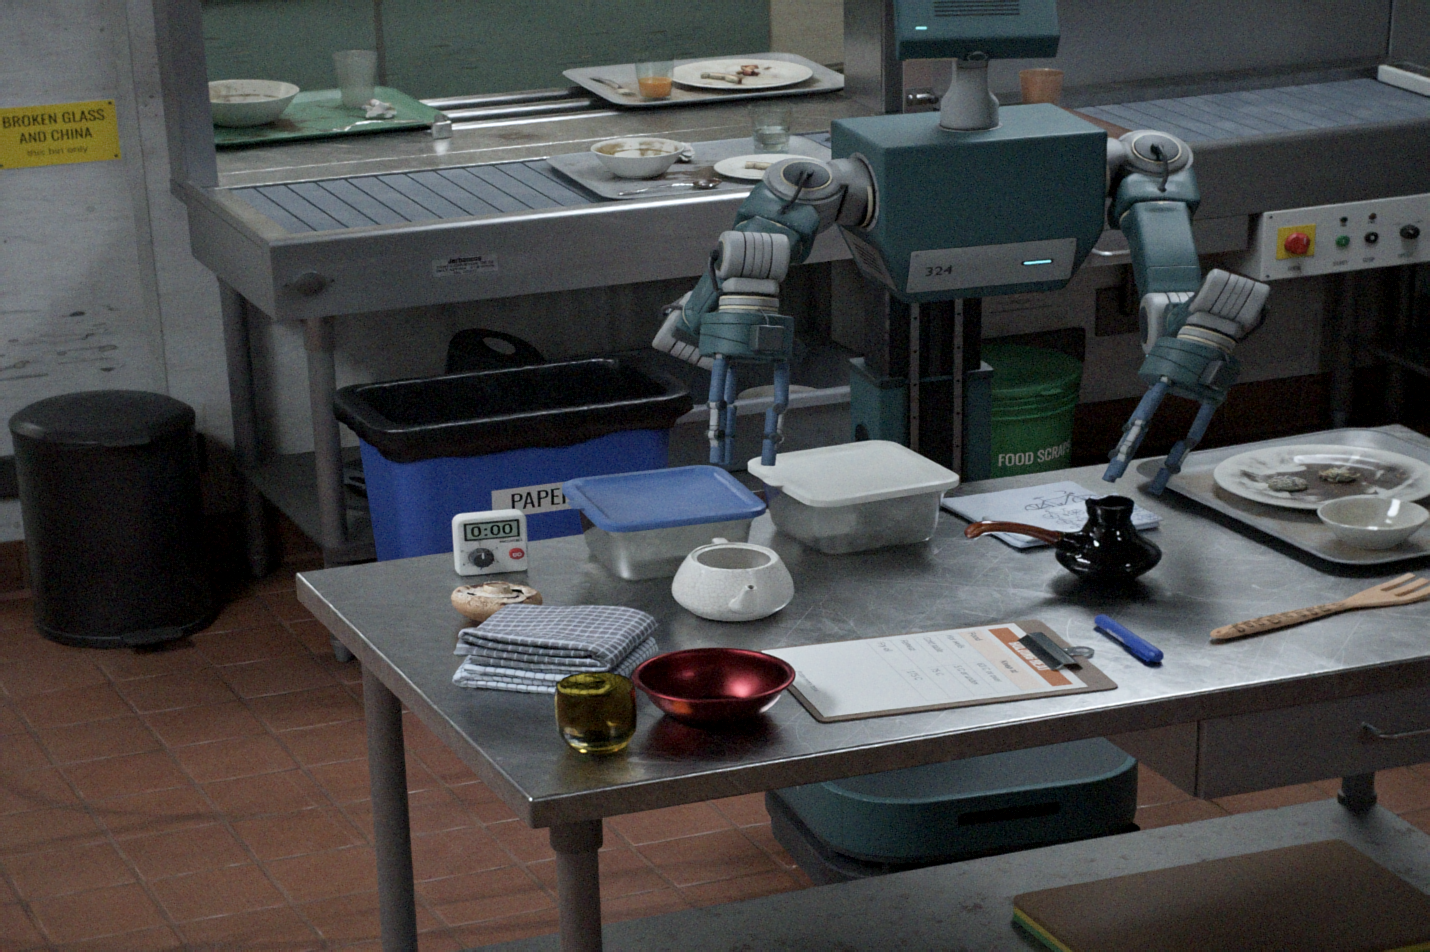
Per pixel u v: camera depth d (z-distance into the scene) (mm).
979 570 4161
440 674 3865
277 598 6278
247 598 6278
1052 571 4155
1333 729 3938
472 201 5920
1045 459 6463
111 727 5716
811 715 3739
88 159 6011
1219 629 3936
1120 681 3821
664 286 6514
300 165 6163
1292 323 7063
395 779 4256
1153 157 4620
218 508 6381
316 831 5314
